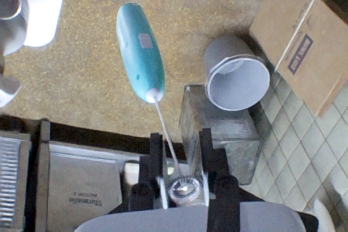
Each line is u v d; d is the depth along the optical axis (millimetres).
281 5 1809
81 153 2034
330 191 1592
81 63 1959
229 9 1918
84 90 2040
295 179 1782
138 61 362
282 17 1801
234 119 1964
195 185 276
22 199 1727
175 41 1967
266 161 1983
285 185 1831
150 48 370
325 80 1603
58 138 2174
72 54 1927
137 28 389
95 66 1978
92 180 1958
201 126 1907
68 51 1916
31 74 1952
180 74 2069
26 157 1881
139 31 386
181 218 216
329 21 1598
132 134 2230
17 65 1918
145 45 369
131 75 369
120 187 1973
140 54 365
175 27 1928
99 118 2143
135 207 244
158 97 350
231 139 1873
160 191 260
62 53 1917
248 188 2079
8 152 1876
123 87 2063
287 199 1805
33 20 770
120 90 2070
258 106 2113
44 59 1921
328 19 1603
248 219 212
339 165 1573
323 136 1674
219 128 1911
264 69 1891
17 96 2005
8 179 1786
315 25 1652
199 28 1948
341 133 1588
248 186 2082
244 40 2017
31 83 1978
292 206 1770
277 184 1882
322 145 1669
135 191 257
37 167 2042
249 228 208
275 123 1967
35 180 2085
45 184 1815
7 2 651
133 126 2202
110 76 2019
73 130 2160
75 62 1951
